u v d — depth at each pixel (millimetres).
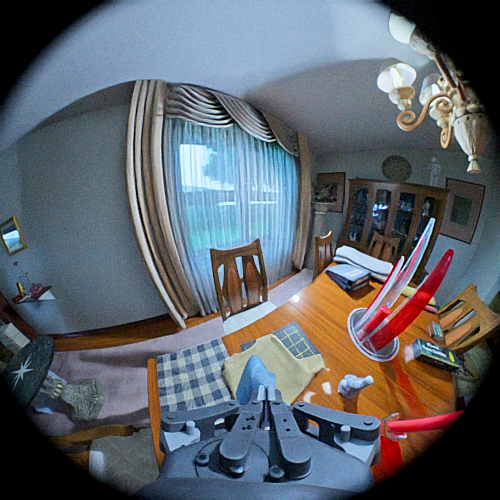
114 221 600
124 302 765
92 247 508
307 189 1375
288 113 735
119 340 610
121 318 752
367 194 1086
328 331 352
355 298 473
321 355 262
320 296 569
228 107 528
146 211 572
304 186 1296
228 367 264
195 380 214
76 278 411
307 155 1208
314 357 262
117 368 337
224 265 682
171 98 358
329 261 941
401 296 312
